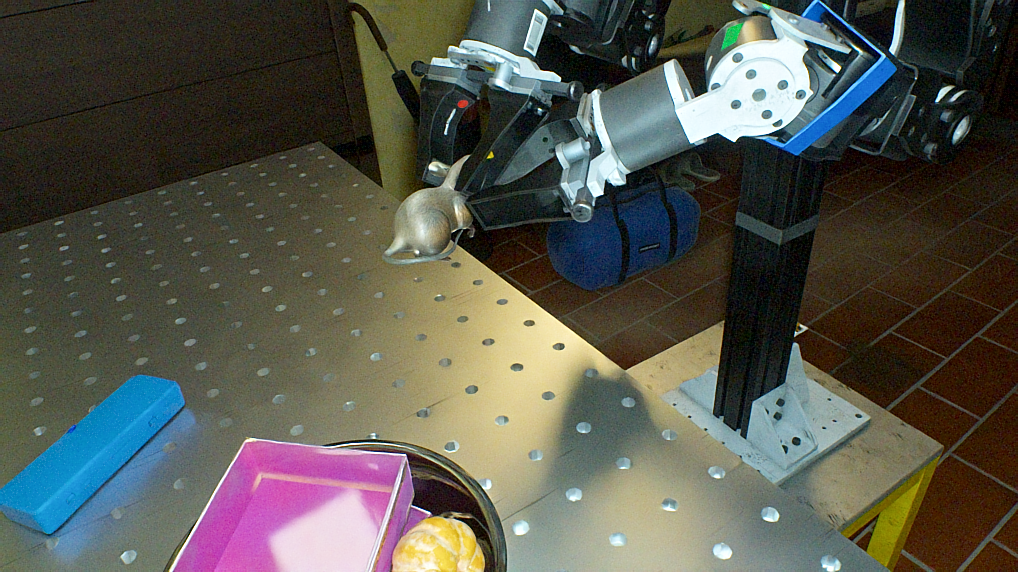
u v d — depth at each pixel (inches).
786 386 34.12
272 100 73.06
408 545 14.23
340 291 30.97
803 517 19.12
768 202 28.23
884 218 90.74
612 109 16.76
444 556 14.12
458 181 19.51
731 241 88.61
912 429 35.06
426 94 21.12
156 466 22.62
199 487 21.72
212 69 68.26
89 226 38.89
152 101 66.28
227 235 36.54
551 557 18.69
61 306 31.70
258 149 74.40
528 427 22.93
